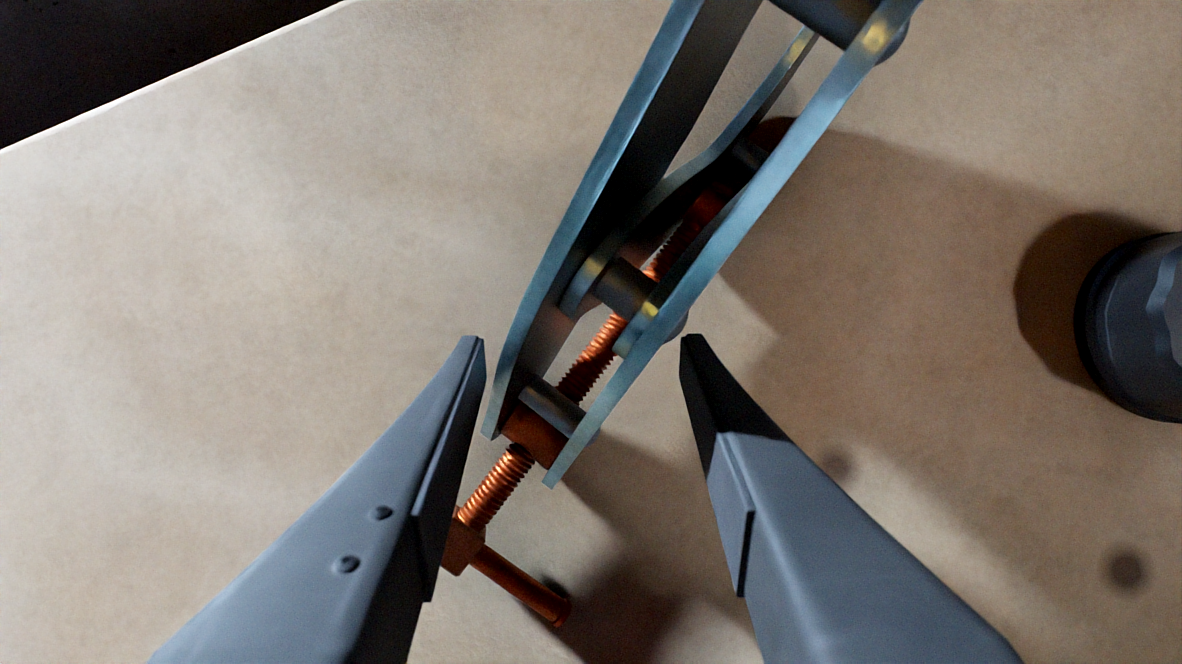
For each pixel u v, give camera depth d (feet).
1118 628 0.535
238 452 0.554
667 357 0.558
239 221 0.572
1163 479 0.545
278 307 0.565
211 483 0.552
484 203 0.571
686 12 0.235
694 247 0.365
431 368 0.559
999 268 0.562
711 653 0.536
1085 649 0.534
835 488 0.281
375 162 0.576
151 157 0.578
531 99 0.579
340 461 0.553
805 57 0.545
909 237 0.565
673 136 0.343
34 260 0.570
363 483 0.284
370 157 0.576
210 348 0.562
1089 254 0.563
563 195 0.571
